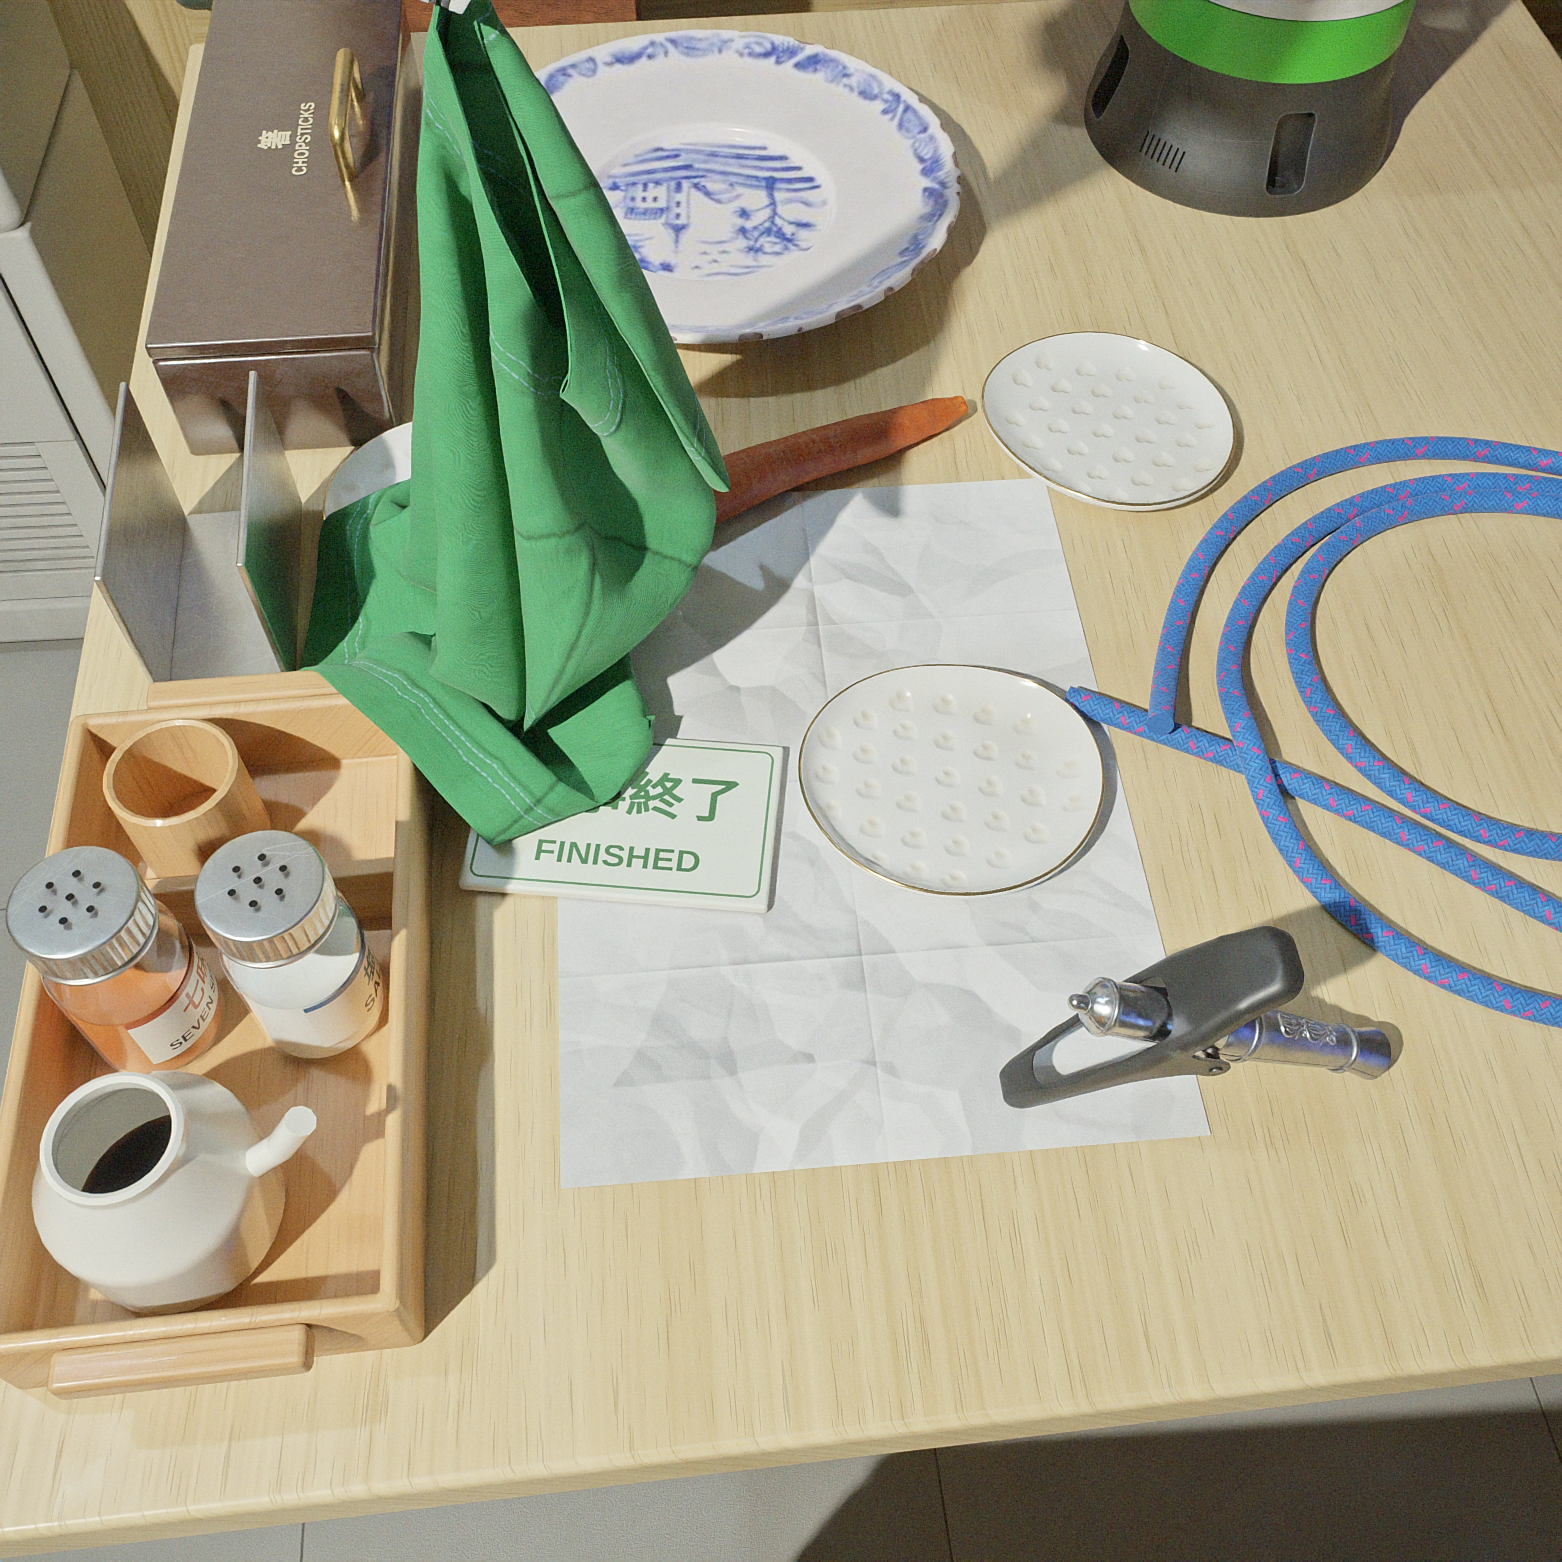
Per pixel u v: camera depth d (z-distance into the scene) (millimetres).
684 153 777
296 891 451
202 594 624
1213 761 582
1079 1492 1110
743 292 706
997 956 539
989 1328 470
